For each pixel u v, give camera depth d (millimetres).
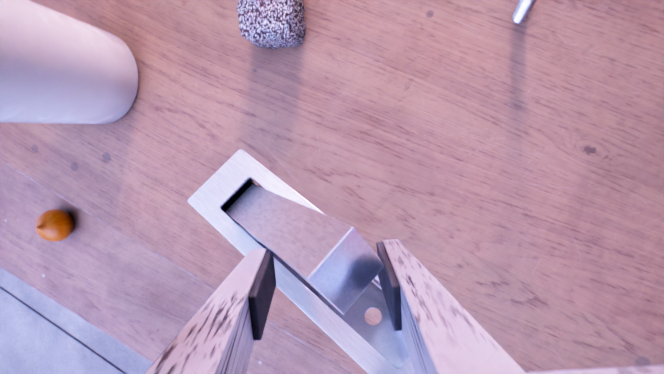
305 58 438
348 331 139
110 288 941
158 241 520
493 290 405
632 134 358
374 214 433
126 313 935
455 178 405
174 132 497
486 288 407
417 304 88
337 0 422
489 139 392
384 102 418
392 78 414
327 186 446
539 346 398
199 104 483
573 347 389
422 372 79
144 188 518
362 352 135
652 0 345
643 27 349
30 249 1003
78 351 1605
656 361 371
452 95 398
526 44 375
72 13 523
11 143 577
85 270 958
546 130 377
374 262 109
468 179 402
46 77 387
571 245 381
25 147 570
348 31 422
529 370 403
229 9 459
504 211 395
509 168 390
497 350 71
